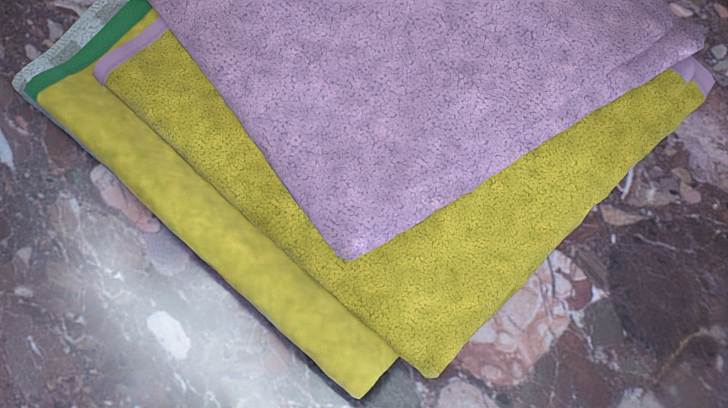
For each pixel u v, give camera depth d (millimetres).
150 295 496
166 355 490
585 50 487
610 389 481
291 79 485
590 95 485
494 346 486
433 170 475
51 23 526
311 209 471
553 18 491
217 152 483
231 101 485
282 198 478
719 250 493
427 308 472
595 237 496
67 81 499
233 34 489
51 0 529
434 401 482
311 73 486
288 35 491
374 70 486
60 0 529
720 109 507
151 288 496
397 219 471
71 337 492
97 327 493
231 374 487
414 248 476
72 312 495
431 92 483
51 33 525
